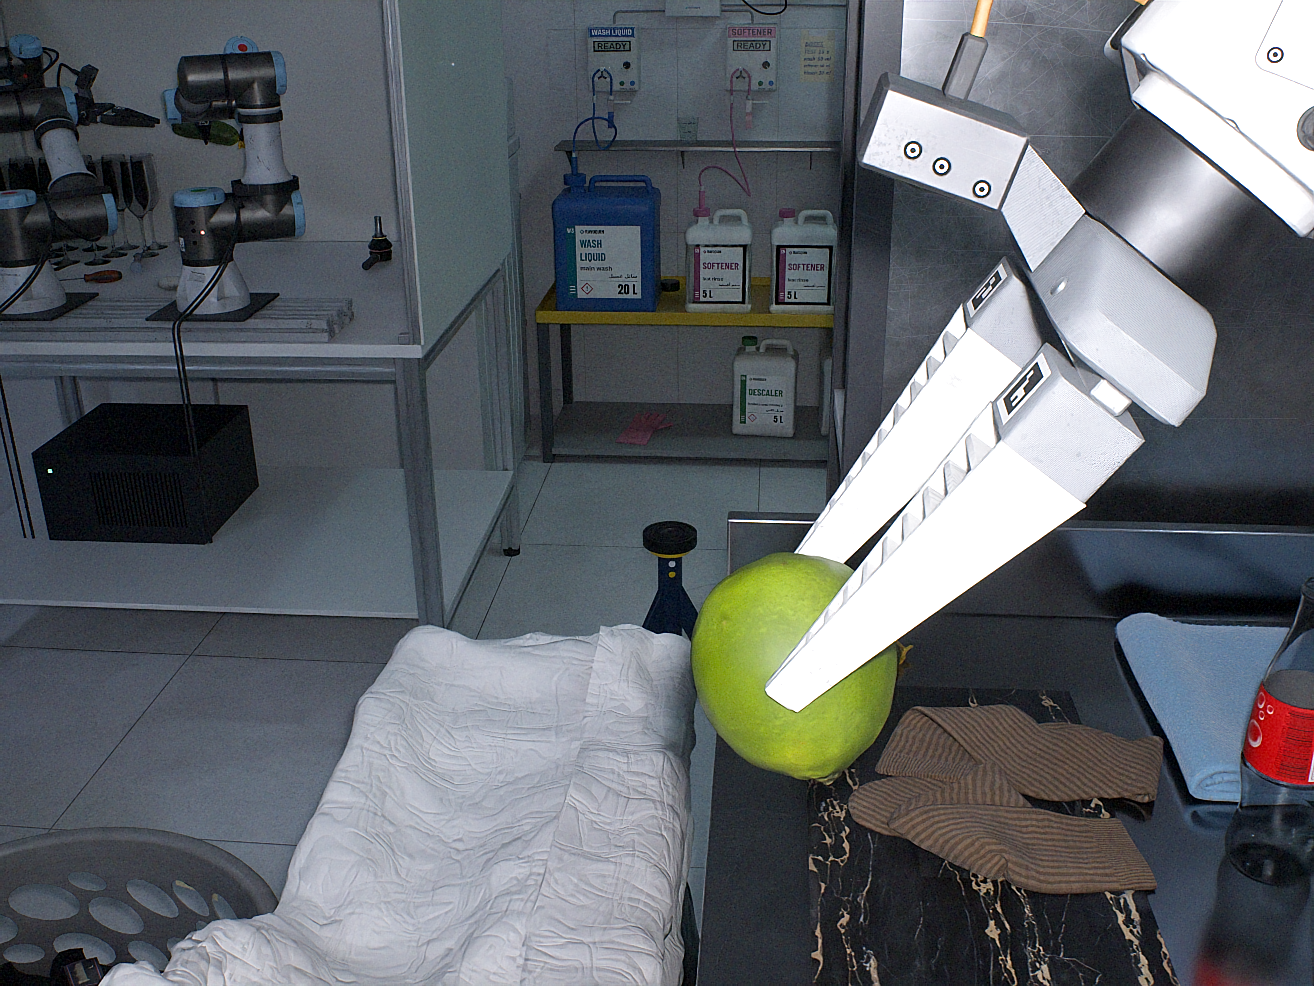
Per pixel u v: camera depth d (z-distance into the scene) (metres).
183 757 2.441
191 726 2.540
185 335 2.249
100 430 2.844
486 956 0.968
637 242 3.578
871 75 1.055
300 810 2.289
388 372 2.244
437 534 2.397
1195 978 0.751
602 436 3.882
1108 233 0.339
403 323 2.340
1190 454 1.158
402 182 2.105
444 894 1.100
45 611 2.990
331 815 1.161
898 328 1.138
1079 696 1.041
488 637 2.863
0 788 2.347
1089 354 0.313
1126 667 1.082
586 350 4.123
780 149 3.684
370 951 1.049
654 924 1.034
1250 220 0.335
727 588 0.425
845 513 0.452
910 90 0.343
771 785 0.937
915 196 1.091
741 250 3.596
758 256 3.955
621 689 1.341
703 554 3.240
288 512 2.930
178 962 0.820
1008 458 0.327
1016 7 1.024
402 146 2.077
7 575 2.644
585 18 3.724
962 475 0.355
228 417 2.912
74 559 2.713
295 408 3.261
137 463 2.709
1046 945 0.779
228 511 2.894
